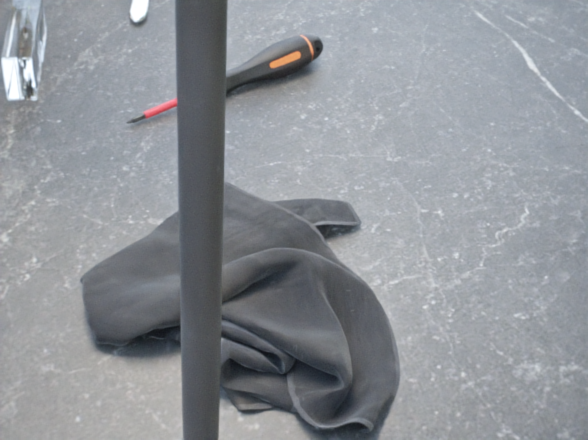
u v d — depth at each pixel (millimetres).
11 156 849
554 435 672
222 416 668
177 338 702
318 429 664
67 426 655
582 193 856
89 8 1026
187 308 453
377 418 674
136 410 667
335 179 851
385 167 867
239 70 926
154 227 796
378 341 718
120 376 687
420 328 734
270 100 928
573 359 721
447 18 1051
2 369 686
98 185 829
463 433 669
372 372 697
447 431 669
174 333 703
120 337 693
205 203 411
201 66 368
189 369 479
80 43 979
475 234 811
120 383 683
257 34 1008
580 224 827
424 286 766
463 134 907
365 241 798
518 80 975
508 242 806
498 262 789
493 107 940
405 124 913
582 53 1016
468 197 844
